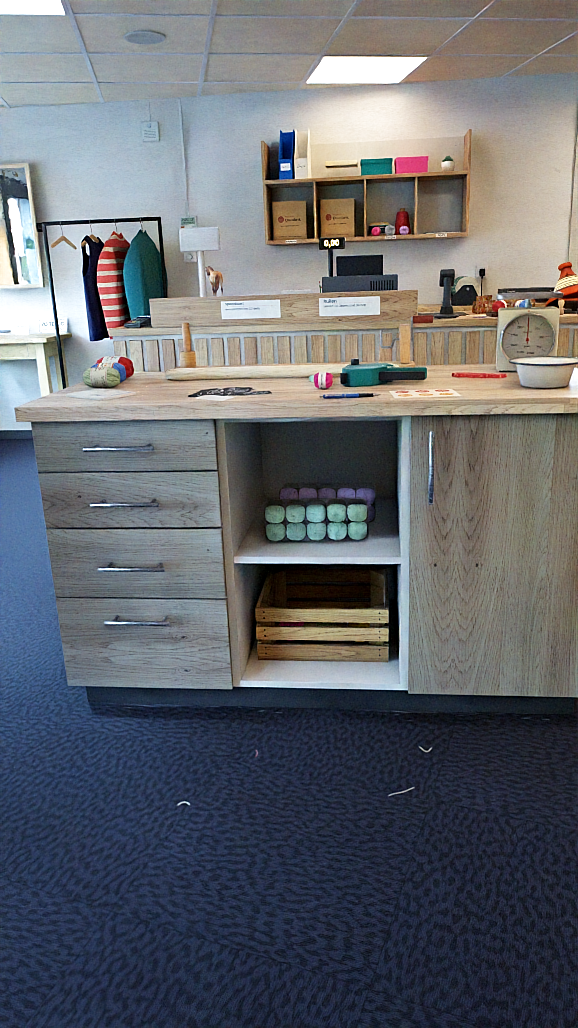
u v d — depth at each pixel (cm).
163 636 198.5
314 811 168.4
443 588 186.5
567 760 182.5
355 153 500.6
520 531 180.1
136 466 185.0
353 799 171.7
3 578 308.7
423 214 507.7
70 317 553.6
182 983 128.4
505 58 437.4
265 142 504.9
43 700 217.2
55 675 230.8
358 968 130.0
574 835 158.5
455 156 495.2
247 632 212.8
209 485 184.5
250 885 148.6
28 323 558.0
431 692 195.5
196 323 338.3
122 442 183.5
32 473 478.1
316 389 190.8
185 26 361.5
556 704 200.7
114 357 221.1
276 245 523.9
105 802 173.8
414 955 132.1
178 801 173.2
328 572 233.3
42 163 523.1
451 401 169.6
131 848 159.4
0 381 573.7
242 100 498.6
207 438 181.0
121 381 215.0
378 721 201.2
